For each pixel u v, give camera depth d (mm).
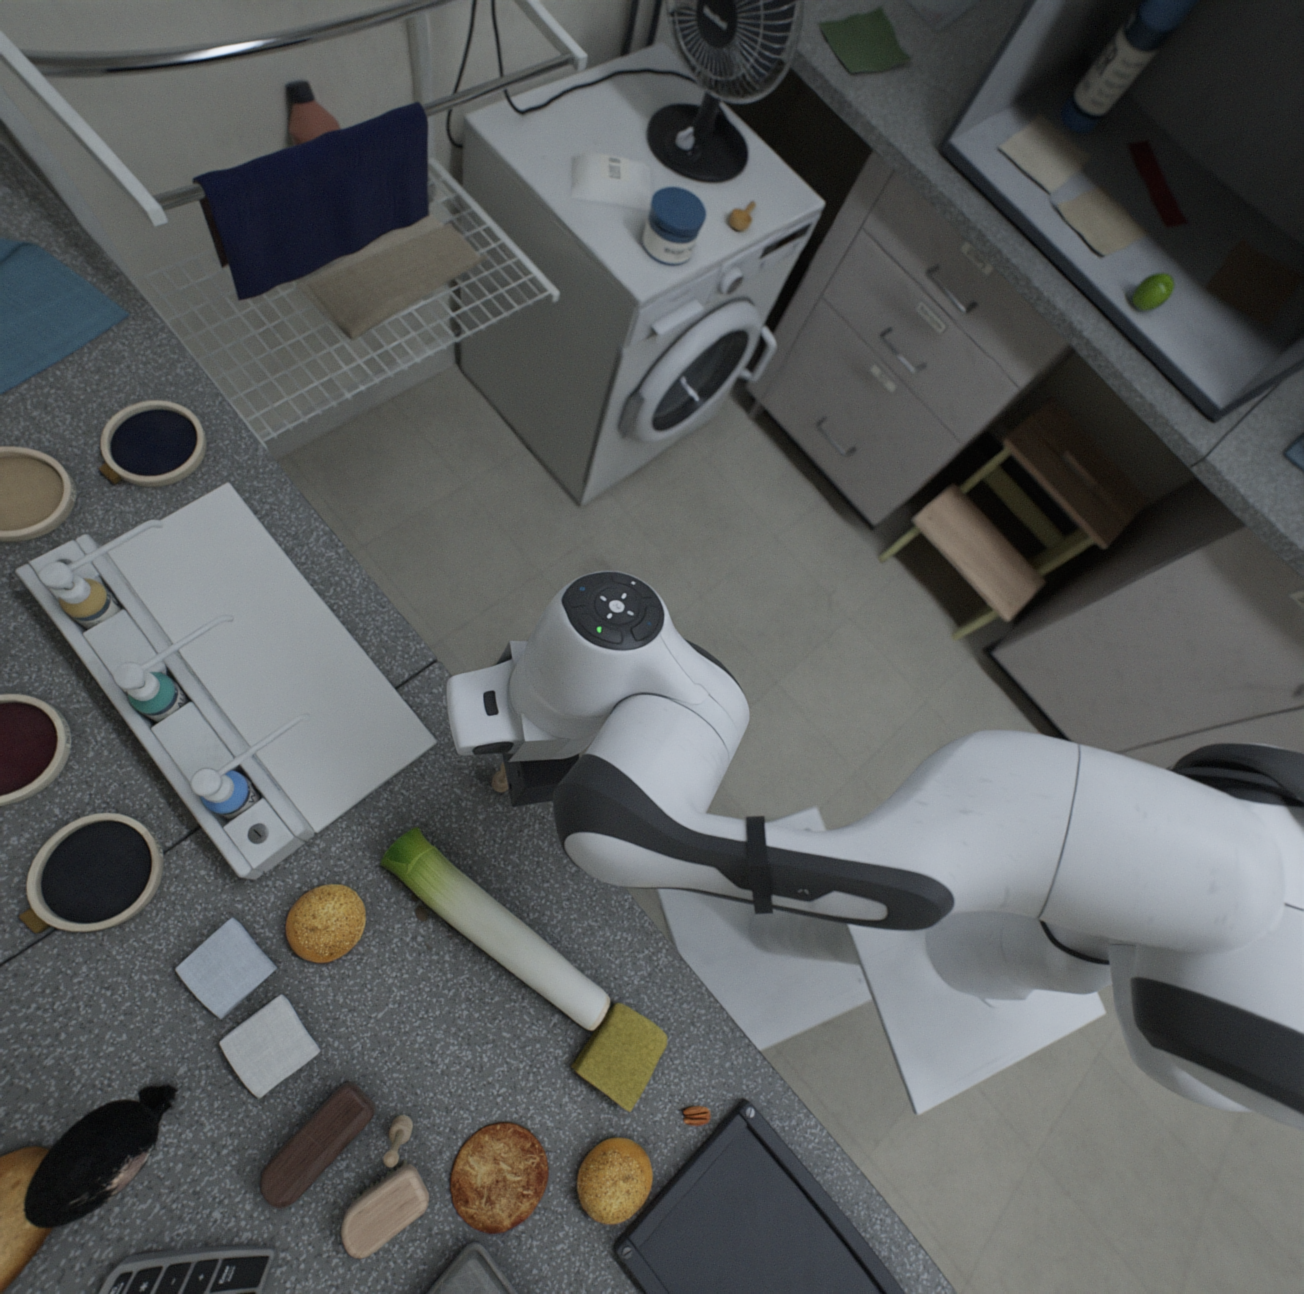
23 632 784
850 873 432
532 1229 717
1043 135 1425
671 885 492
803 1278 750
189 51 854
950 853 426
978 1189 1675
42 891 712
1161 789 412
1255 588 1395
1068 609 1795
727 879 466
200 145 1156
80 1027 690
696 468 2126
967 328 1528
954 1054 995
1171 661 1620
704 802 513
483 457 1986
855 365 1799
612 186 1358
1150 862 395
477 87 942
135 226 1183
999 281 1420
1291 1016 420
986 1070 998
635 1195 716
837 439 1984
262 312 1483
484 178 1442
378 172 928
